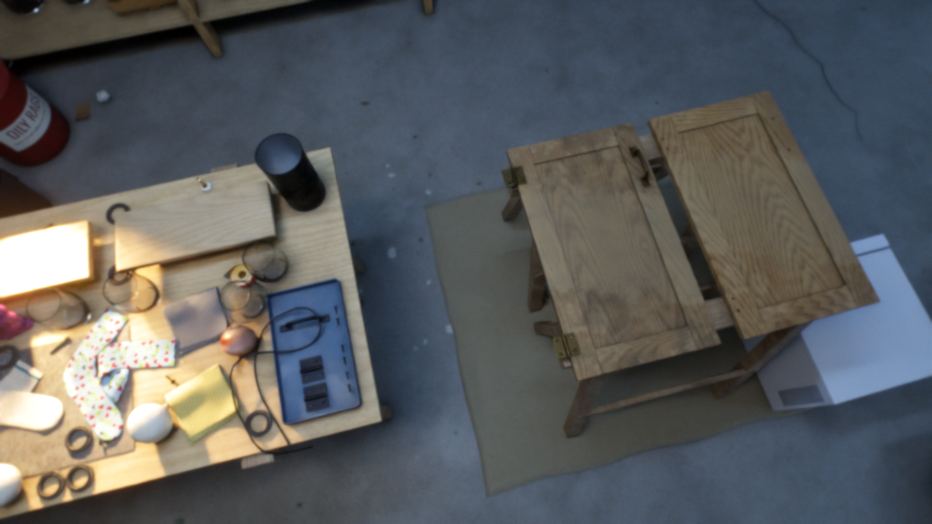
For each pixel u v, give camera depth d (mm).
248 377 1176
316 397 1149
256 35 2385
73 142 2216
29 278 1180
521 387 1885
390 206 2113
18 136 2016
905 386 1877
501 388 1884
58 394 1164
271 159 1198
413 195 2128
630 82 2291
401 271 2026
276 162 1220
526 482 1785
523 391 1880
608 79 2297
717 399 1867
